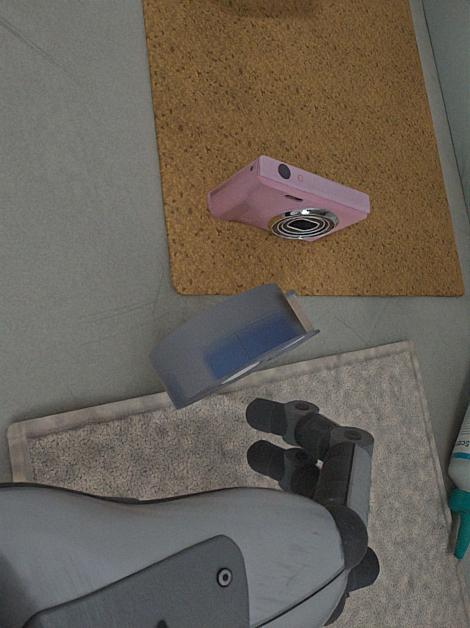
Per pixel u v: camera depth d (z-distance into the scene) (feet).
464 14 1.753
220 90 1.191
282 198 1.027
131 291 0.975
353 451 0.486
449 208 1.719
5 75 0.908
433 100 1.794
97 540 0.278
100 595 0.263
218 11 1.236
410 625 1.226
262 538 0.327
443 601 1.312
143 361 0.962
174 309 1.023
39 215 0.898
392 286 1.435
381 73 1.609
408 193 1.570
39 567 0.257
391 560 1.229
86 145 0.976
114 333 0.939
